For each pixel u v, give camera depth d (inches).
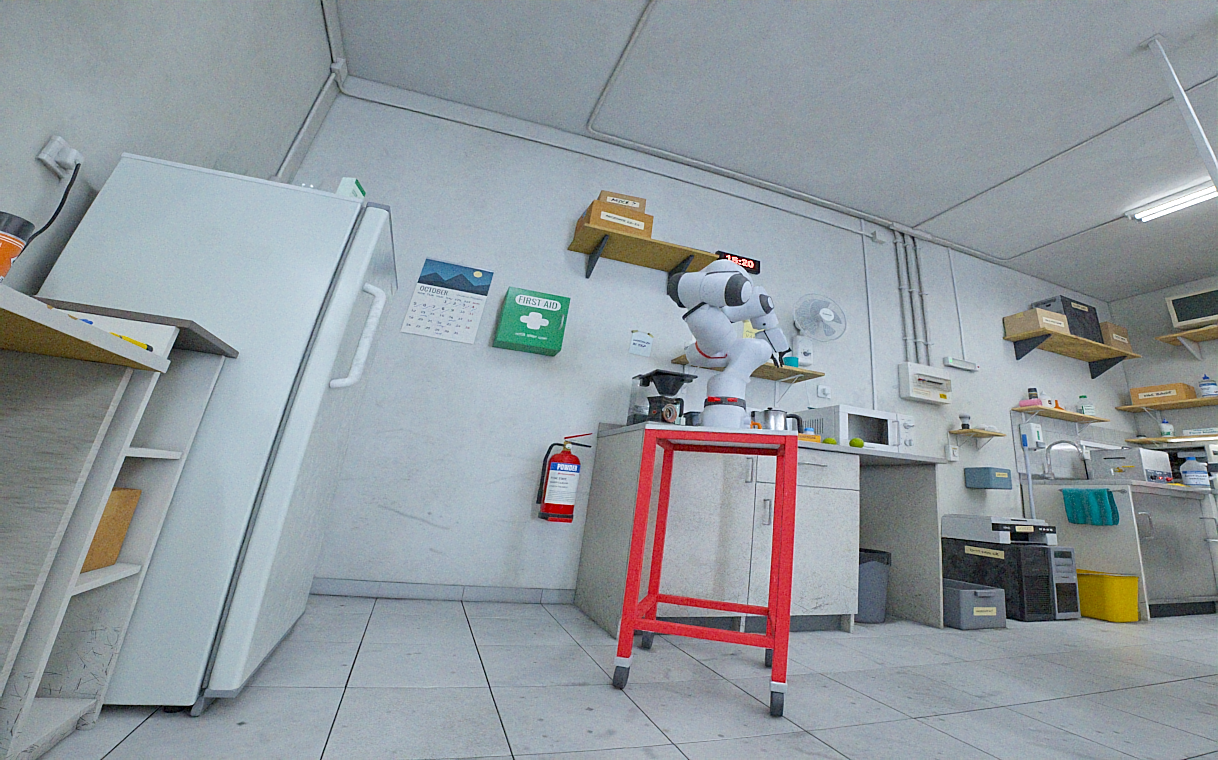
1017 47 72.35
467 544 75.03
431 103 95.26
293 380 38.78
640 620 45.97
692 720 38.46
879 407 108.75
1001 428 120.27
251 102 61.03
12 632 21.58
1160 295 142.43
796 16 71.99
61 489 23.85
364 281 43.78
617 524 68.64
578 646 55.72
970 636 70.96
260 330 38.79
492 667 46.66
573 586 78.03
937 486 82.82
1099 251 126.77
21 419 24.09
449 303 84.72
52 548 23.19
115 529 29.58
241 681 32.38
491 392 82.92
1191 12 62.93
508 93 93.80
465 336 83.99
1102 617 86.81
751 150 104.33
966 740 36.93
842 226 121.04
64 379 25.20
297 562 43.45
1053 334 123.42
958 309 127.08
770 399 99.95
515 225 93.18
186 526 33.54
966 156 98.18
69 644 28.61
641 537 48.68
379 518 72.26
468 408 81.01
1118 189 101.78
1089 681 52.22
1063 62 73.77
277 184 42.38
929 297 125.20
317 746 29.47
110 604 29.90
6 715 21.47
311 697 36.08
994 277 137.64
